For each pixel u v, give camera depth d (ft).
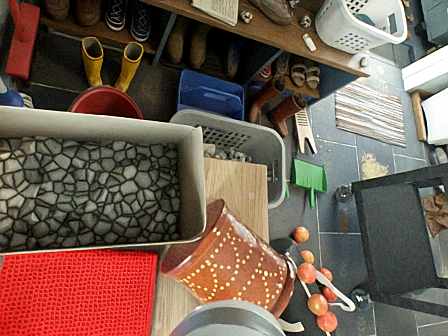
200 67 5.242
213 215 1.200
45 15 3.924
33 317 1.095
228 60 5.297
